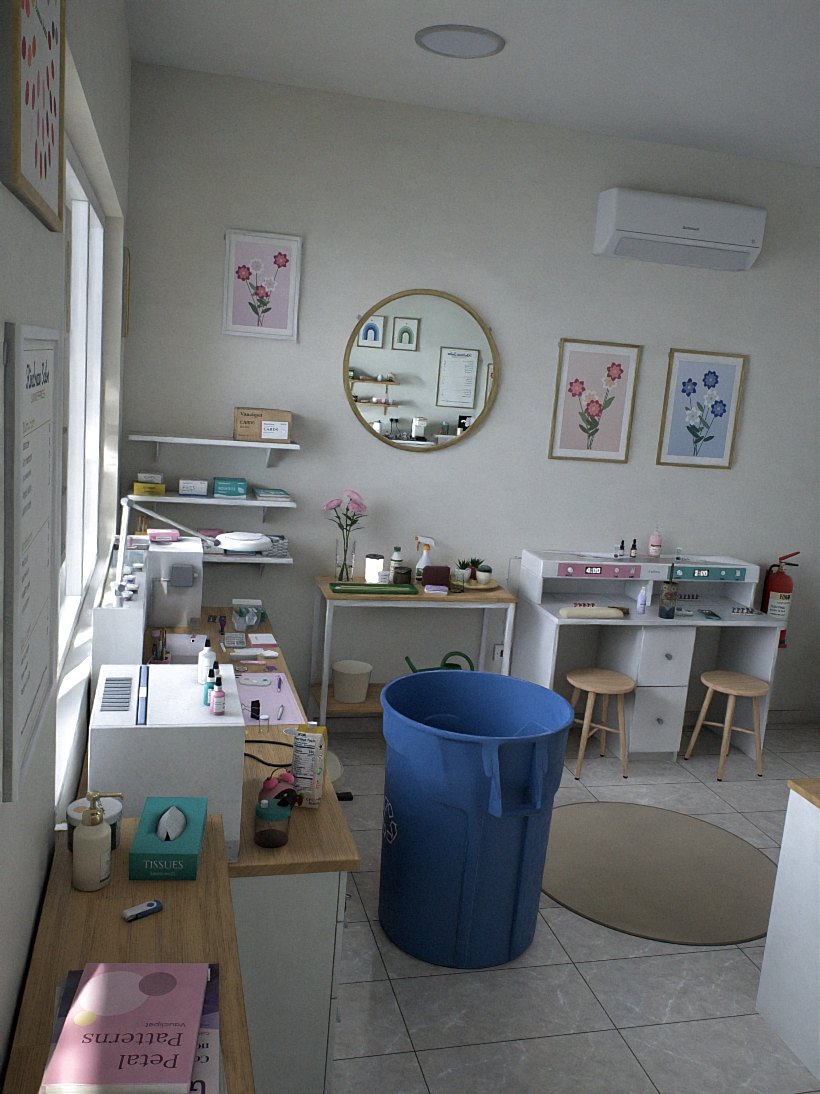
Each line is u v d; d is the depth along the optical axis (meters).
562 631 4.901
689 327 4.793
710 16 2.980
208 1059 1.209
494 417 4.629
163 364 4.201
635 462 4.863
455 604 4.369
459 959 2.911
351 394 4.407
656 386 4.810
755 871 3.689
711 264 4.618
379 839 3.705
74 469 3.105
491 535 4.744
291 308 4.279
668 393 4.814
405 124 4.260
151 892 1.594
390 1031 2.645
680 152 4.604
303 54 3.677
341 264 4.308
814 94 3.659
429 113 4.277
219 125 4.071
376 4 3.105
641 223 4.414
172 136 4.034
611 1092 2.487
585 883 3.497
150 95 3.983
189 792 1.976
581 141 4.473
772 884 3.602
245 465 4.375
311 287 4.295
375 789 4.137
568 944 3.120
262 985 2.092
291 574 4.528
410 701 3.274
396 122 4.249
